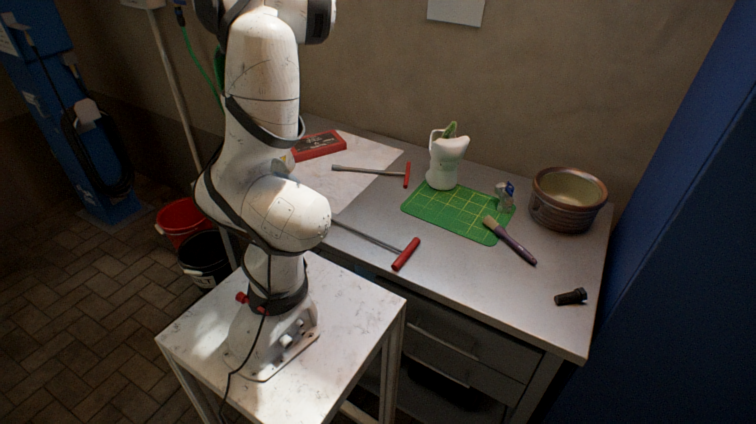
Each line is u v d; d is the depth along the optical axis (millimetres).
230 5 575
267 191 643
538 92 1175
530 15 1077
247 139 592
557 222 1103
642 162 1136
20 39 1730
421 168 1366
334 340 865
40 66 1856
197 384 994
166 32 1881
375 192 1258
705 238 720
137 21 1946
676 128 949
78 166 2169
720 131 650
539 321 894
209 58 1827
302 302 823
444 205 1207
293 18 606
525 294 952
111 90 2441
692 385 908
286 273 742
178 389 1673
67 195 2645
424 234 1110
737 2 833
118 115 2571
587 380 1070
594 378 1052
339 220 1152
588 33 1032
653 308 851
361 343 860
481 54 1199
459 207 1200
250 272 746
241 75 556
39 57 1729
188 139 2220
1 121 2217
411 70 1345
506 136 1301
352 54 1428
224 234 1425
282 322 796
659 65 993
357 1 1308
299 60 1566
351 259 1057
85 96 2062
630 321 898
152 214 2534
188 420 1572
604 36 1018
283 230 628
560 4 1029
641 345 919
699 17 908
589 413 1138
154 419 1573
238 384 787
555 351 858
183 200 2261
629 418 1067
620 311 897
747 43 679
